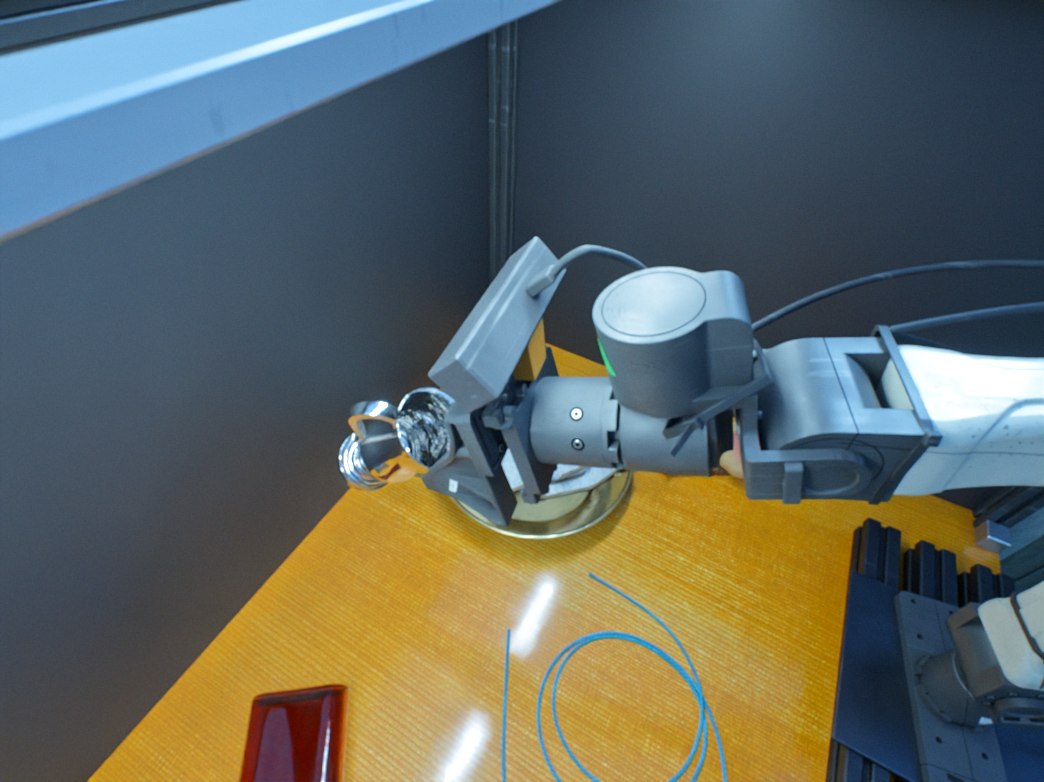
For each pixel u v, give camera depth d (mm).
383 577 648
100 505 406
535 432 313
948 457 239
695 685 573
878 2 456
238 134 115
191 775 510
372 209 552
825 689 578
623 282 262
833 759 522
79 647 438
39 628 400
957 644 468
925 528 717
